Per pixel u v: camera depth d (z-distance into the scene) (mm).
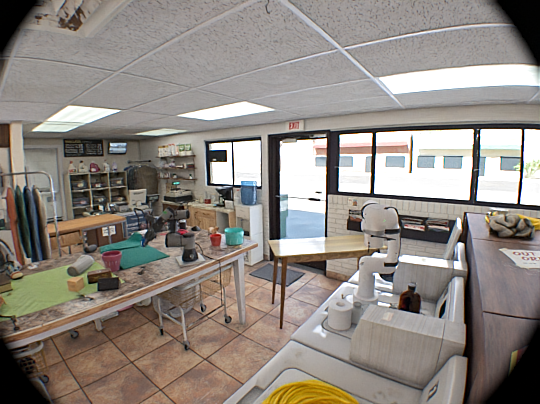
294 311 2875
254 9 946
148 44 1206
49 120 3023
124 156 6226
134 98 2270
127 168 6111
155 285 1657
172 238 1960
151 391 1765
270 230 4289
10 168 2931
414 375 811
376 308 975
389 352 860
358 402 727
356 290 1361
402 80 1830
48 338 2226
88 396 1636
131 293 1526
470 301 1045
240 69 1636
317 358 977
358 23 1041
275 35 1171
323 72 1697
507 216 1169
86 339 2293
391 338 852
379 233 1005
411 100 2457
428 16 935
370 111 3090
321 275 3779
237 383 1881
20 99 1901
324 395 776
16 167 2790
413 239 2984
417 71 1602
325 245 2736
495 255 928
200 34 1139
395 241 1198
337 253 2549
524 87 1674
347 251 2563
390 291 1483
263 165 4188
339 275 3597
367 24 1045
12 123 2701
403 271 1425
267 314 2825
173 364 2062
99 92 1987
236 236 2398
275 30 1122
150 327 2560
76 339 2275
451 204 2697
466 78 1673
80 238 2786
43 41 1015
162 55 1356
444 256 1707
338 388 772
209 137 4883
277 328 2576
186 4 890
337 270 3625
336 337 1100
